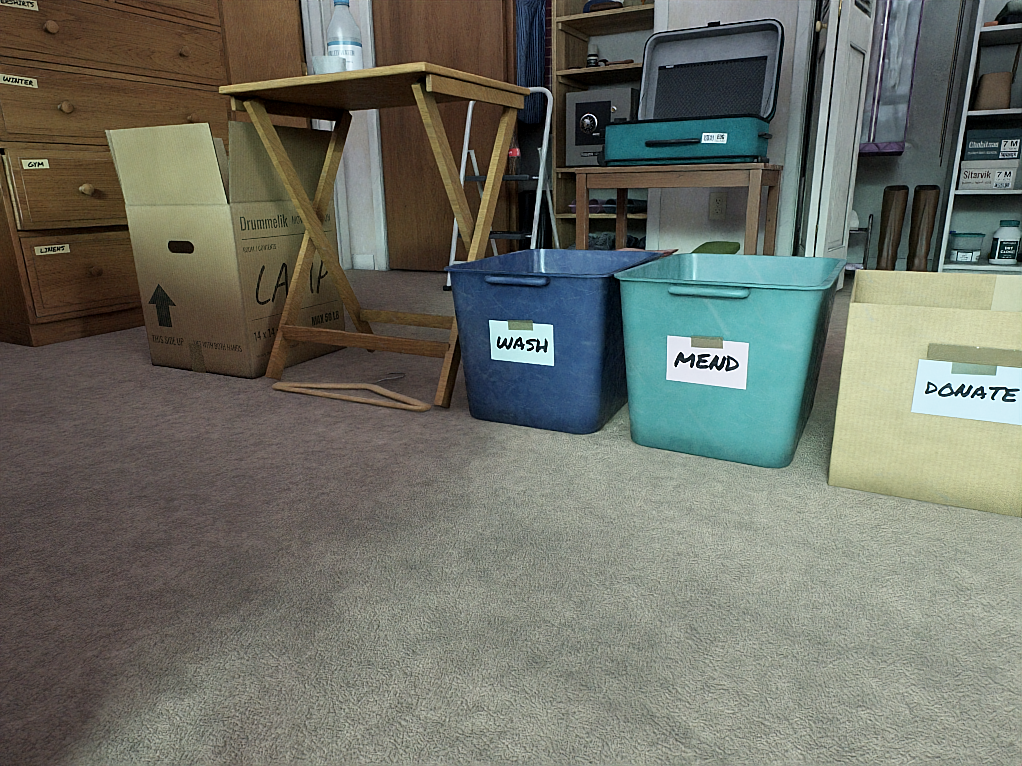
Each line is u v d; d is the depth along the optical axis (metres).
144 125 2.209
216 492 1.023
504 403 1.277
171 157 1.539
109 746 0.557
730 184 2.048
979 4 2.528
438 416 1.346
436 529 0.902
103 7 2.058
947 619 0.700
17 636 0.698
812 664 0.638
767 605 0.728
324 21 3.441
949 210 2.732
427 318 1.692
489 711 0.588
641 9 3.049
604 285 1.133
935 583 0.763
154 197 1.607
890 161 3.101
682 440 1.129
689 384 1.091
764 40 2.350
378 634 0.691
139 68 2.176
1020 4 2.516
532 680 0.624
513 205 3.334
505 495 0.997
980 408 0.894
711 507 0.950
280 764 0.537
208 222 1.555
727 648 0.662
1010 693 0.598
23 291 1.956
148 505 0.984
